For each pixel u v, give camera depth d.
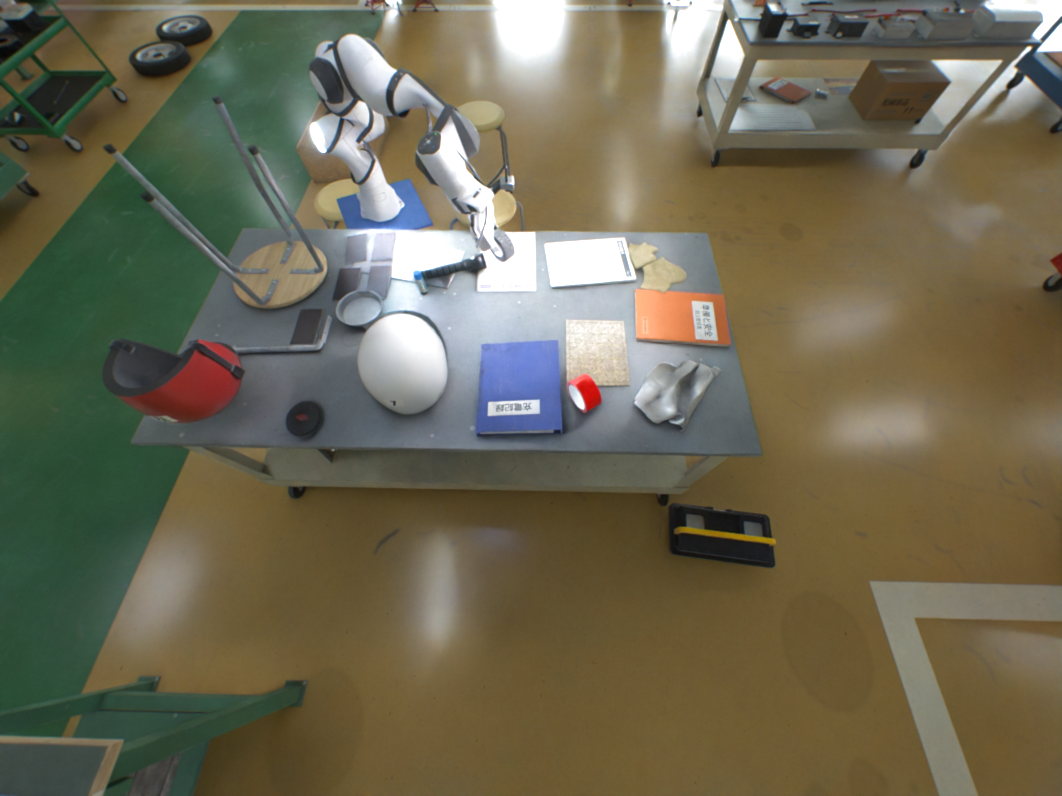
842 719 1.400
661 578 1.612
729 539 1.507
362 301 1.327
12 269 2.423
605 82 3.377
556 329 1.285
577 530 1.700
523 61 3.550
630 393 1.175
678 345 1.253
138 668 1.483
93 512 1.747
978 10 2.178
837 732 1.384
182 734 0.967
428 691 1.445
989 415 1.934
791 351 2.112
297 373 1.215
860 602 1.567
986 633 1.516
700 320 1.280
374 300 1.328
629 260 1.404
